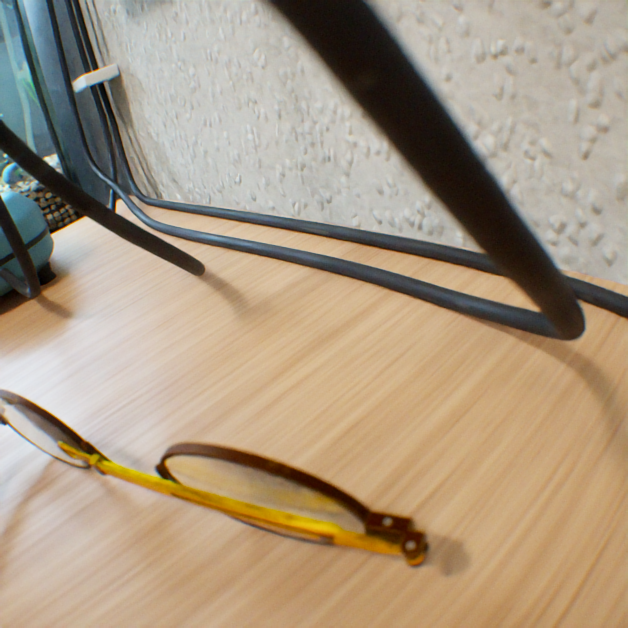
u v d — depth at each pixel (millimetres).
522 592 66
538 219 155
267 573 80
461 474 89
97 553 90
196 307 173
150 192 384
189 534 91
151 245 136
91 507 102
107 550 90
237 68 225
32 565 89
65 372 157
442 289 134
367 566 77
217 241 215
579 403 95
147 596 80
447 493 86
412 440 99
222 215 249
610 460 81
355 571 77
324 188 229
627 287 123
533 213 156
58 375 156
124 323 177
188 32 236
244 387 128
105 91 334
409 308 141
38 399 146
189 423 120
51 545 93
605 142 122
